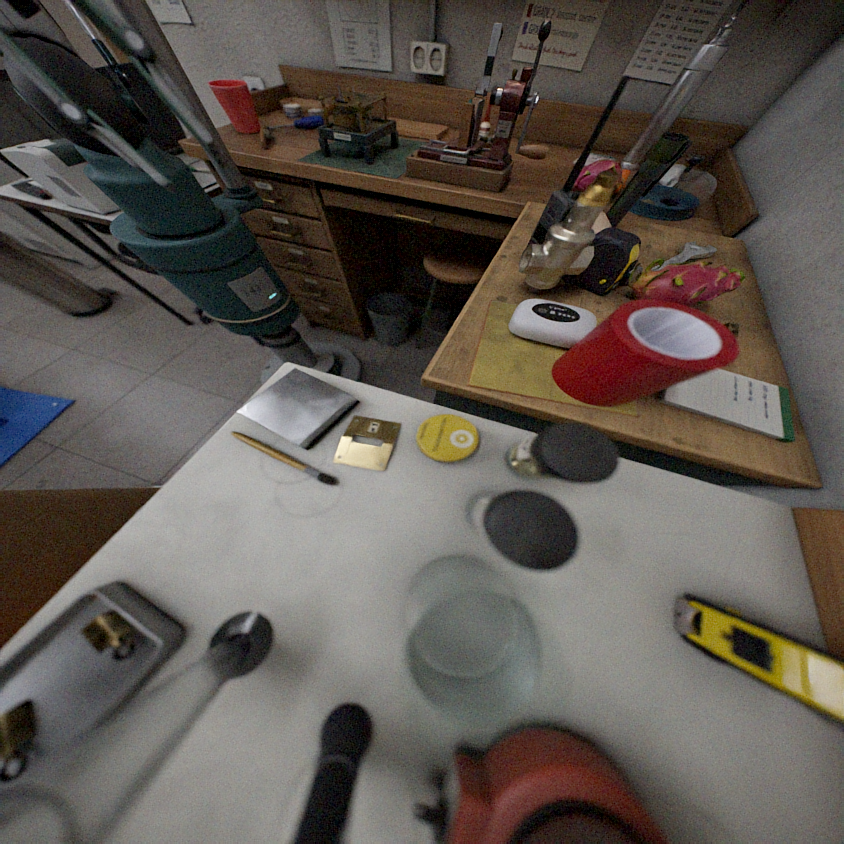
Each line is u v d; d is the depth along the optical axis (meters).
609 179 0.241
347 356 1.376
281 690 0.181
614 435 0.286
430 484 0.257
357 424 0.282
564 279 0.400
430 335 1.537
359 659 0.191
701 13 0.547
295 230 0.878
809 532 0.239
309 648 0.193
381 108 0.834
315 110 0.786
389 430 0.280
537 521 0.164
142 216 0.480
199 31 0.810
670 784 0.166
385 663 0.190
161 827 0.151
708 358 0.200
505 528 0.161
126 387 1.280
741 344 0.347
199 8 0.764
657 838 0.135
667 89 0.647
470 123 0.515
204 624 0.197
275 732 0.171
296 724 0.173
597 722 0.179
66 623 0.191
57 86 0.219
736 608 0.215
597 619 0.208
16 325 1.458
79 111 0.227
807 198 0.421
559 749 0.157
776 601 0.218
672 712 0.183
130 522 0.230
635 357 0.205
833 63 0.503
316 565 0.219
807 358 0.321
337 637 0.196
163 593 0.206
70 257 1.621
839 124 0.430
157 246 0.511
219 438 0.273
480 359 0.316
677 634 0.205
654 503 0.256
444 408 0.302
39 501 0.603
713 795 0.165
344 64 0.777
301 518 0.237
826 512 0.235
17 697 0.172
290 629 0.198
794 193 0.449
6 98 0.823
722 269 0.315
